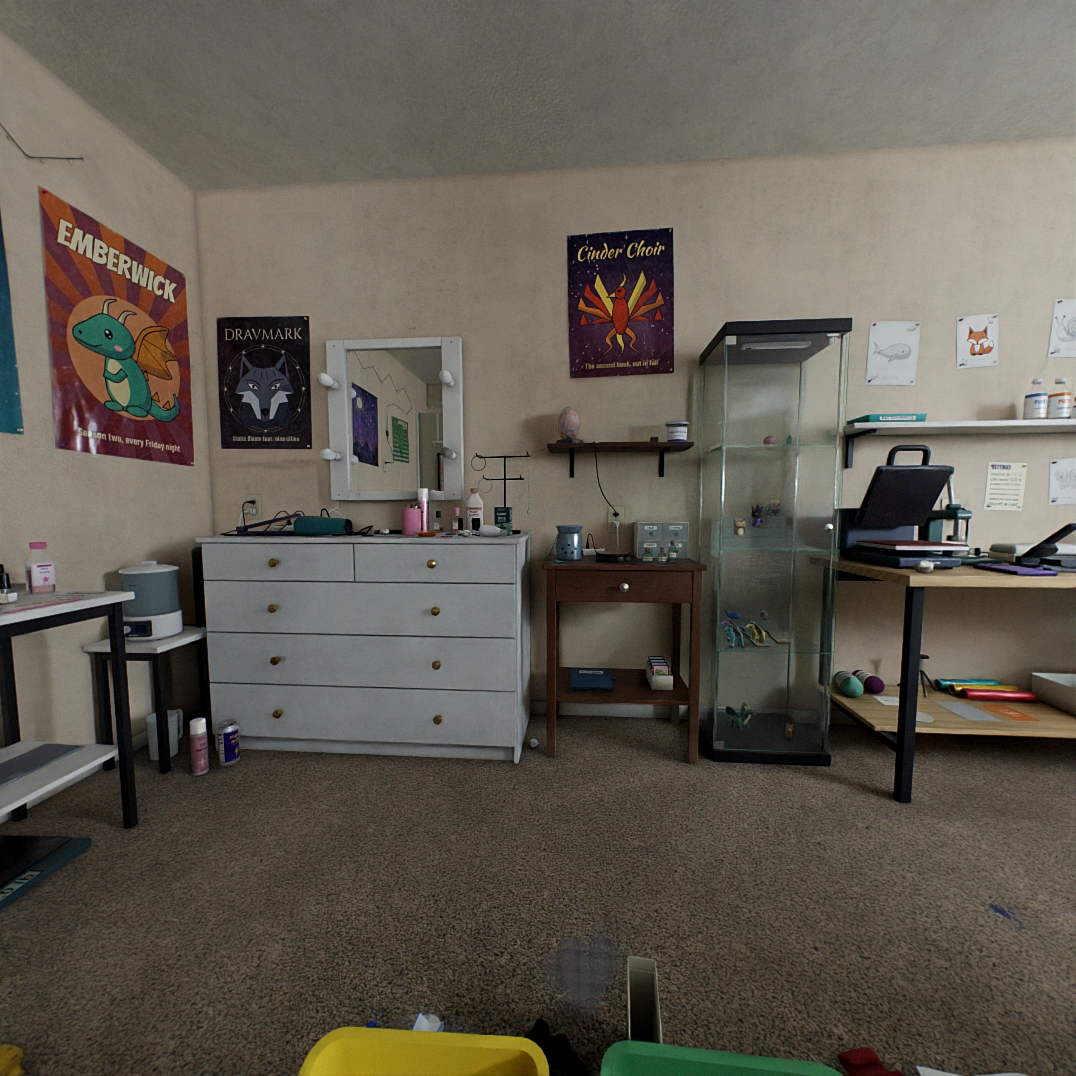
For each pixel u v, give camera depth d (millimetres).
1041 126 1781
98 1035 846
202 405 2184
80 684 1655
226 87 1613
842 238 1925
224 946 1018
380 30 1422
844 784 1617
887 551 1708
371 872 1226
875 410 1966
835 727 2041
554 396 2070
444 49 1481
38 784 1200
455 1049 626
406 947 1015
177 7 1356
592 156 1929
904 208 1898
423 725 1750
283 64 1530
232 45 1467
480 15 1379
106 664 1692
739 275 1969
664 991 922
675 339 2010
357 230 2084
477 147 1880
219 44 1464
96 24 1403
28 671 1498
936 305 1916
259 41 1455
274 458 2199
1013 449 1934
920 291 1917
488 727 1730
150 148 1883
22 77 1474
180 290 2059
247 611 1772
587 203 1996
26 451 1490
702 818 1439
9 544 1446
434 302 2081
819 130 1798
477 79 1584
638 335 2019
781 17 1386
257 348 2161
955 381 1932
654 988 811
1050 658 1986
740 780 1642
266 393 2176
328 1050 627
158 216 1952
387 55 1500
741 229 1954
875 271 1925
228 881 1197
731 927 1063
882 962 980
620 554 1780
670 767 1725
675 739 1936
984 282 1895
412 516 1925
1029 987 929
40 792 1182
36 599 1258
